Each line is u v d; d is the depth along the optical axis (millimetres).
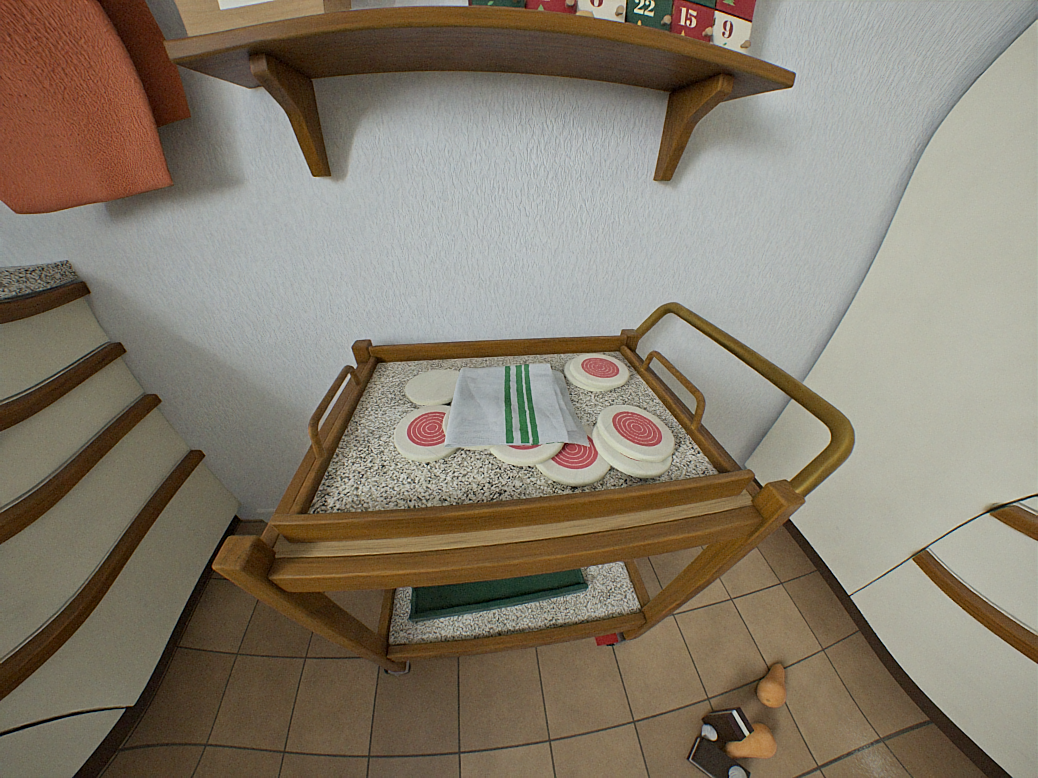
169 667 536
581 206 480
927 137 419
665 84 357
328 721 521
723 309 635
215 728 464
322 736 496
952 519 419
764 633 658
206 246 434
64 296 375
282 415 667
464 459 344
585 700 578
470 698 582
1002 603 360
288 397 638
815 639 624
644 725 531
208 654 583
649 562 840
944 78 366
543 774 469
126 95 243
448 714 555
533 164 436
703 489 284
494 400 397
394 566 248
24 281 328
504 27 240
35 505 324
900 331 528
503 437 339
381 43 259
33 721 324
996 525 364
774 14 315
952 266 409
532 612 556
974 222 371
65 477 368
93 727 366
